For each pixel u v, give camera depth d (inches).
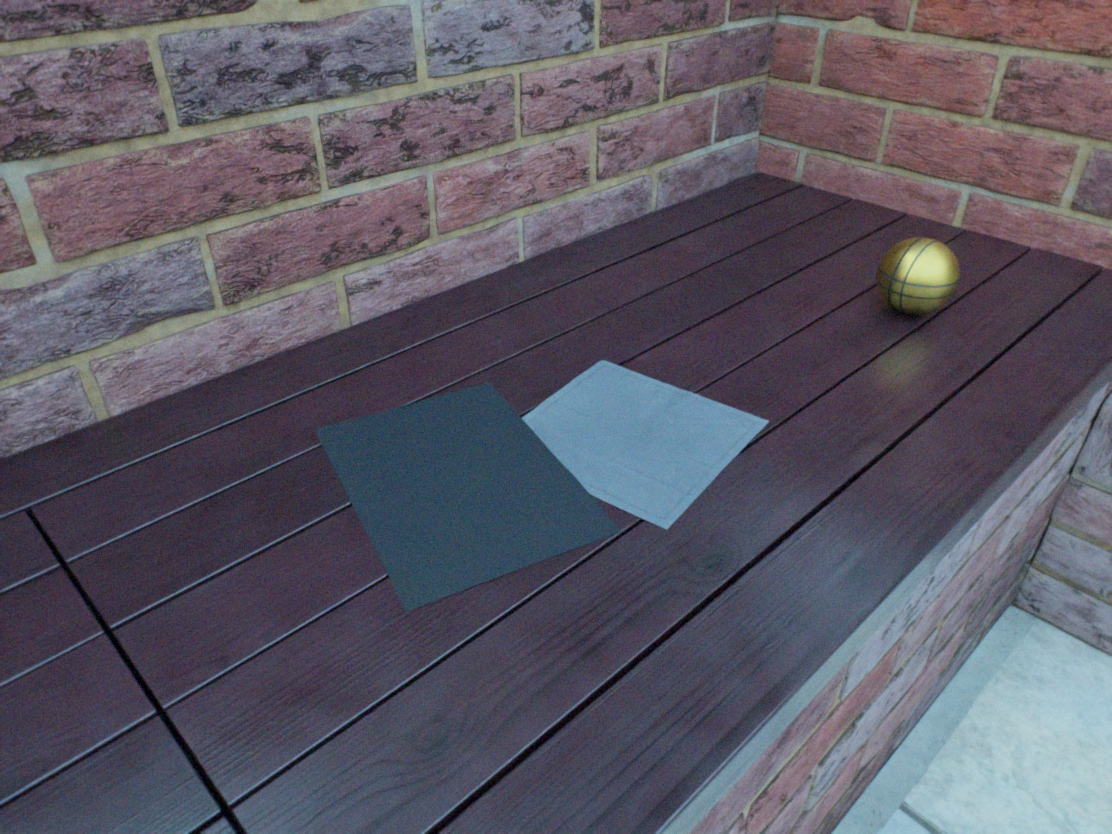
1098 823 34.93
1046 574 42.88
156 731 16.49
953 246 37.00
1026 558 41.66
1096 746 37.94
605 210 38.50
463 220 32.77
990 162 37.04
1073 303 32.32
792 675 17.65
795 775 25.24
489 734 16.45
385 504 22.28
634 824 14.94
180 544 20.98
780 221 39.51
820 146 42.61
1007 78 35.25
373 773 15.75
